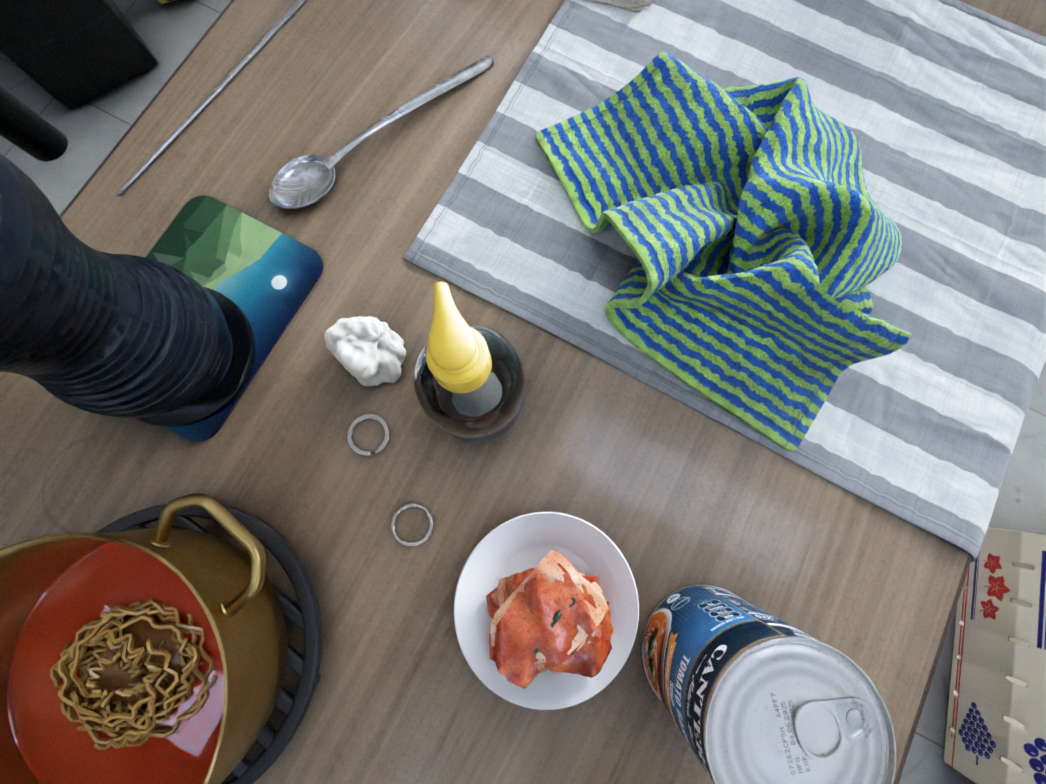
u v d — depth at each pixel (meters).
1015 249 0.386
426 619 0.327
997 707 0.930
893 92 0.413
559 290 0.372
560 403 0.357
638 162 0.384
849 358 0.350
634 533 0.341
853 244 0.325
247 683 0.249
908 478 0.351
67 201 1.192
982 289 0.380
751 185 0.338
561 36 0.414
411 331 0.364
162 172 0.384
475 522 0.339
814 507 0.347
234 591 0.265
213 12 1.306
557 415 0.355
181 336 0.289
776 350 0.361
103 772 0.275
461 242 0.378
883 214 0.378
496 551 0.322
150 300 0.274
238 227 0.374
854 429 0.357
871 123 0.406
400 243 0.378
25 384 0.350
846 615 0.334
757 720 0.221
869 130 0.404
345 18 0.416
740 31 0.421
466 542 0.337
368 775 0.308
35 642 0.287
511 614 0.284
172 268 0.310
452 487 0.343
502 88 0.406
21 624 0.286
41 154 0.264
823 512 0.347
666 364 0.359
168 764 0.277
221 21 0.412
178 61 1.275
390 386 0.356
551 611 0.284
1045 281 0.382
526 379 0.360
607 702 0.320
